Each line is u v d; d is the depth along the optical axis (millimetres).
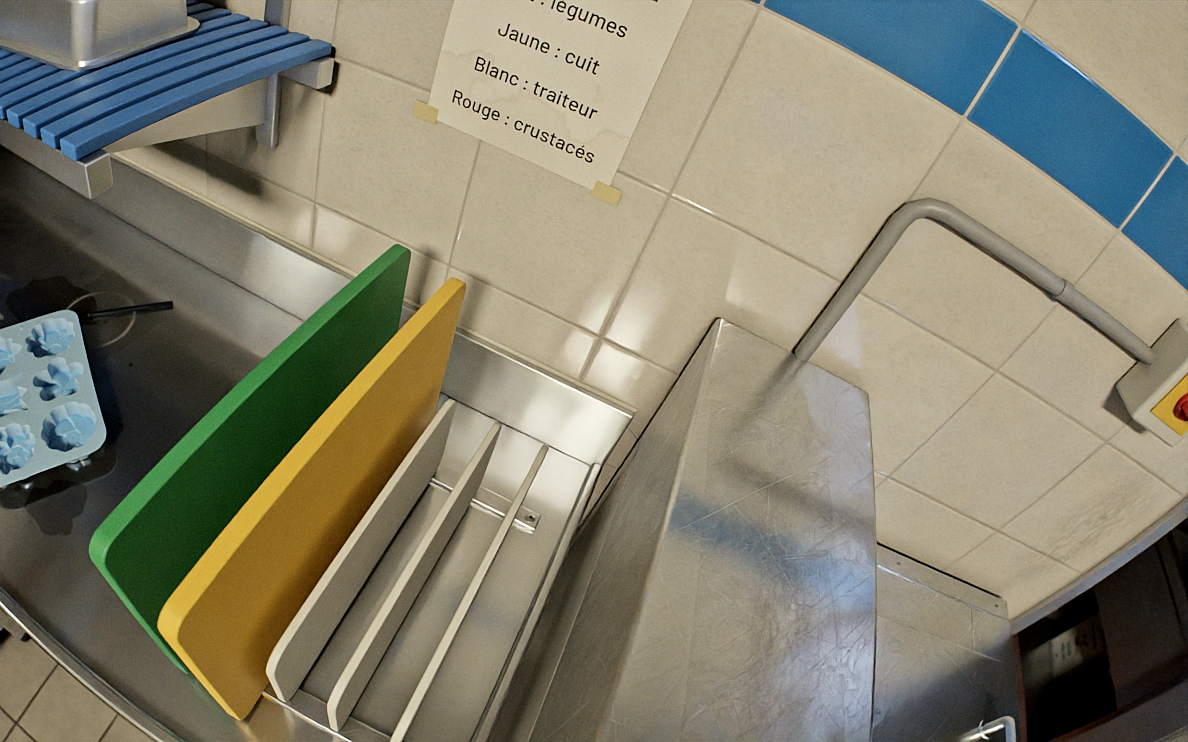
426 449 612
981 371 581
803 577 419
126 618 478
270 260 784
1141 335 488
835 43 449
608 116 549
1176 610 1146
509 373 770
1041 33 379
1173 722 911
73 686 971
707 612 375
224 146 707
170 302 763
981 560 742
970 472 661
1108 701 1619
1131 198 422
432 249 708
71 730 901
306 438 393
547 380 757
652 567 390
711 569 401
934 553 760
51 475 536
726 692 337
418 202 673
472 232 677
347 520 541
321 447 397
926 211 487
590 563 644
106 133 350
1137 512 608
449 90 578
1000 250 482
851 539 461
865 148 494
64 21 373
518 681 704
